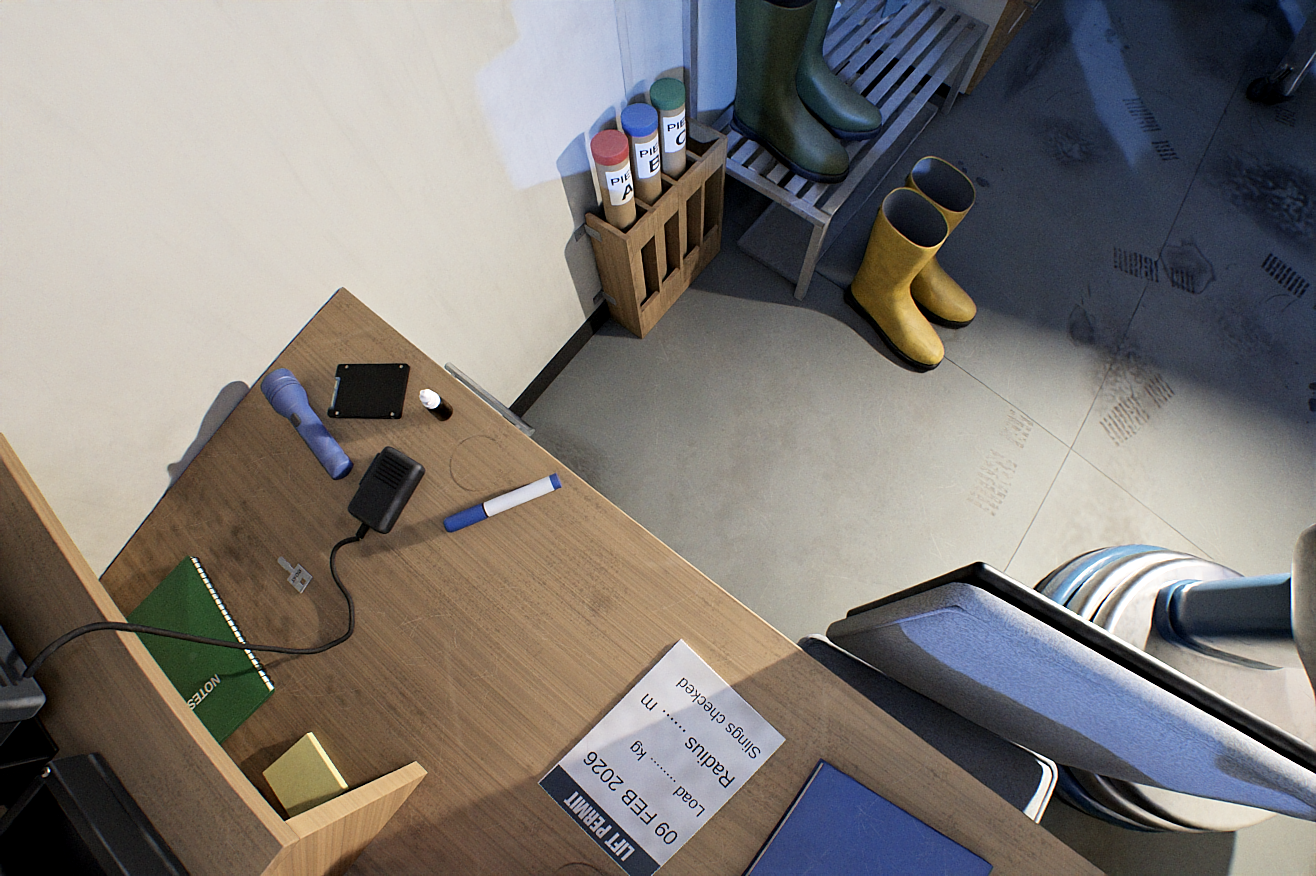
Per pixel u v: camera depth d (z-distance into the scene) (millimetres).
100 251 473
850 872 522
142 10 391
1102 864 1108
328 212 677
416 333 969
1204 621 879
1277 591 753
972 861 515
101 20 374
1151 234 1547
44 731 377
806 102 1239
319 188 644
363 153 664
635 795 572
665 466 1430
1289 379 1394
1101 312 1482
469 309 1051
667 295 1478
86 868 340
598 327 1532
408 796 584
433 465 687
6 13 331
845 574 1335
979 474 1379
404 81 643
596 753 586
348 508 653
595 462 1443
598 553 648
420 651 628
